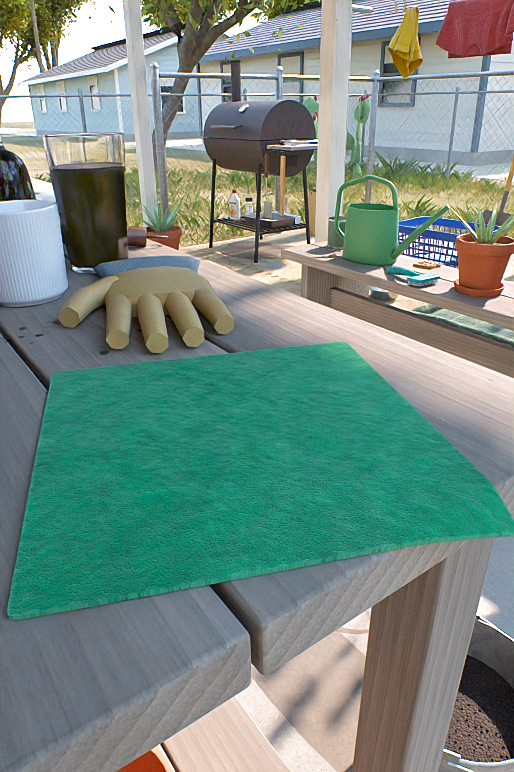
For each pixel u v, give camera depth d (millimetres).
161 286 514
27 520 256
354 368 400
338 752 952
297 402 355
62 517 258
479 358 1879
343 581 227
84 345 453
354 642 1152
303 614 217
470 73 4155
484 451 307
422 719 455
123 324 440
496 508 265
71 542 243
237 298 559
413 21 4099
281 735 980
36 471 291
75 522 254
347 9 2209
